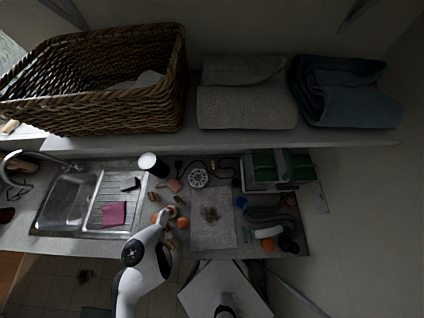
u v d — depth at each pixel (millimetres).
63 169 872
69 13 233
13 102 162
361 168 390
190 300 715
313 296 600
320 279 559
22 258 1375
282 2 235
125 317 296
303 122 276
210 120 226
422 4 214
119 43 271
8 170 835
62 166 891
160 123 235
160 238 462
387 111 220
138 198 785
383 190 329
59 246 678
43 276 1306
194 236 685
